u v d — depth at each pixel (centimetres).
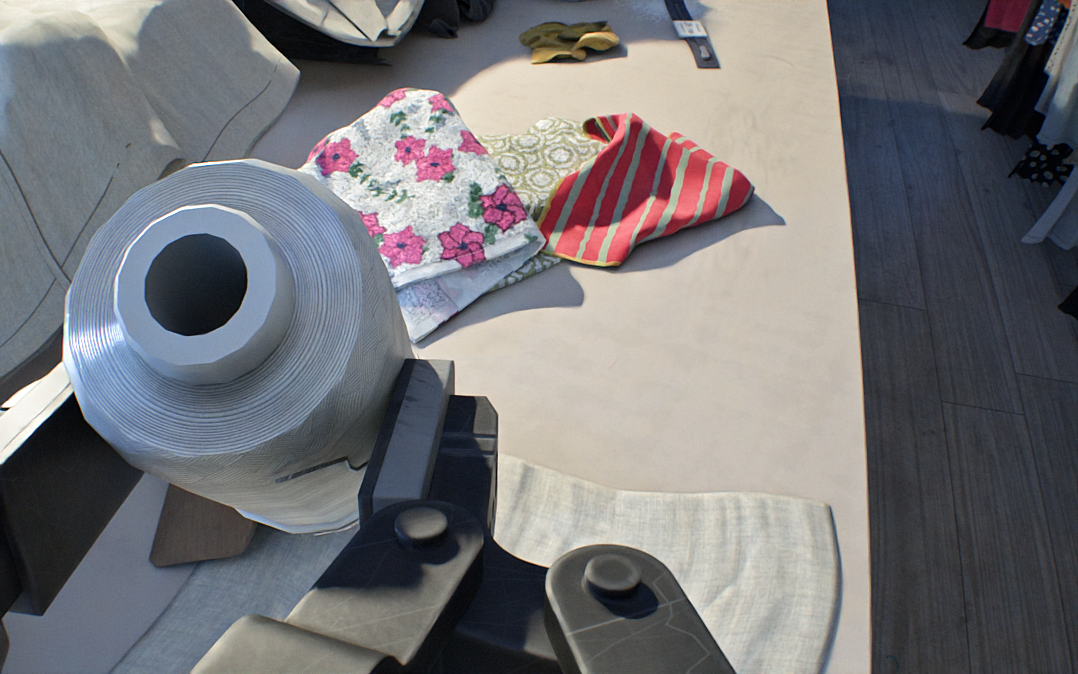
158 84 57.3
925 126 251.2
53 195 49.6
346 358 9.7
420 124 66.6
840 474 50.0
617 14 101.6
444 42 95.7
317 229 10.1
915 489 150.6
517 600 8.1
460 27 98.9
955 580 136.1
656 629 7.0
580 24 97.9
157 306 9.5
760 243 67.0
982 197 222.2
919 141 244.1
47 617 43.0
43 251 48.8
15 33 48.9
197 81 60.6
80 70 50.8
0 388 55.8
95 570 45.3
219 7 65.6
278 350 9.6
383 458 9.6
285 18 92.9
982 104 237.1
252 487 10.0
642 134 71.9
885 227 211.1
